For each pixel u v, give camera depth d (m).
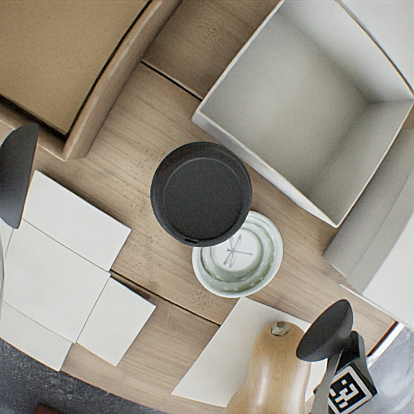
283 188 0.229
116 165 0.241
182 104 0.233
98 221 0.245
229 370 0.334
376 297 0.219
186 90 0.235
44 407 1.255
